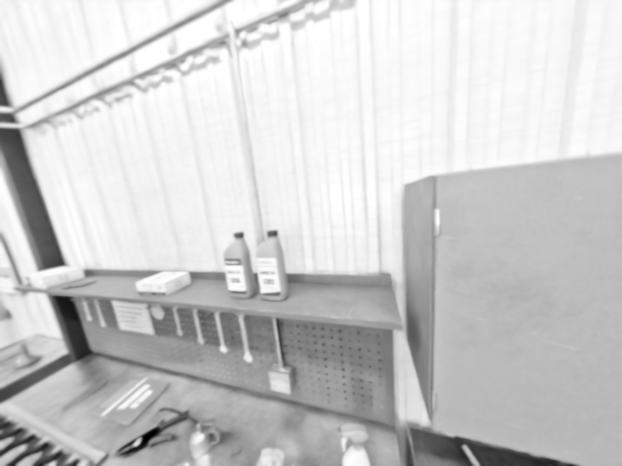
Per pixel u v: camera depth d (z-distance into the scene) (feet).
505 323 1.157
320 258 2.576
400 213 2.151
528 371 1.171
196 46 2.353
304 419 2.796
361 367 2.523
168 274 2.877
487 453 2.248
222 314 3.103
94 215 3.883
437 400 1.382
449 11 1.722
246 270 2.184
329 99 2.159
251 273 2.263
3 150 3.791
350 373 2.592
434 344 1.311
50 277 3.453
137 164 3.245
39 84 3.538
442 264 1.197
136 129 3.082
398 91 1.934
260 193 2.654
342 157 2.218
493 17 1.639
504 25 1.622
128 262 3.821
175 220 3.237
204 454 2.507
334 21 1.980
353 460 1.984
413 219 1.702
